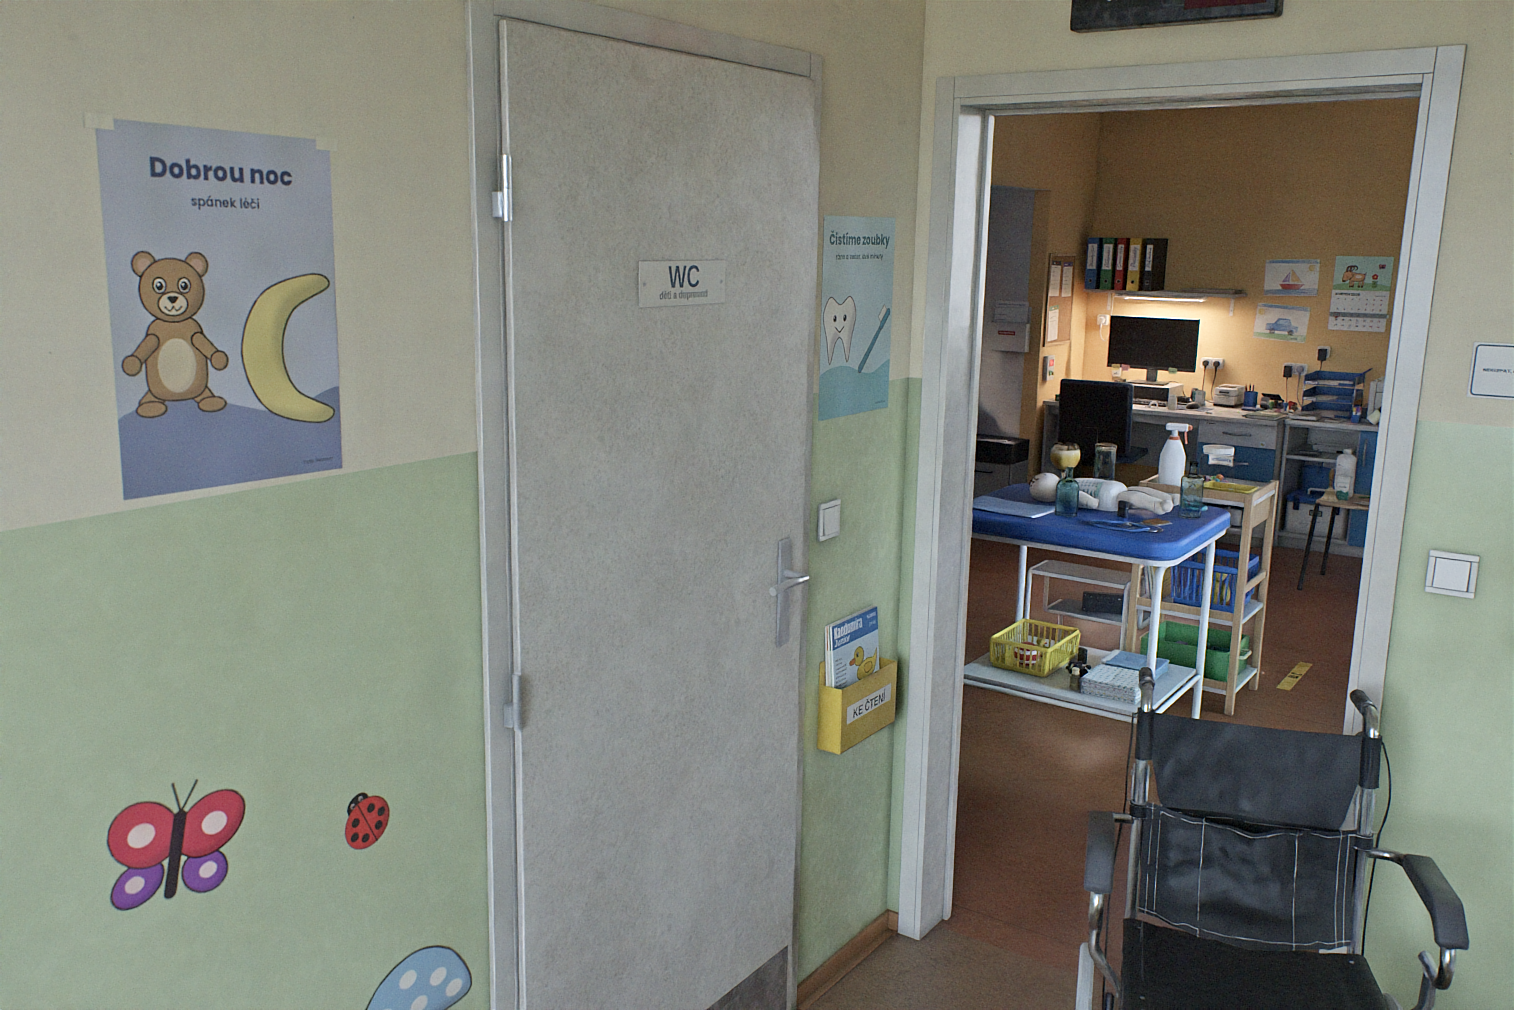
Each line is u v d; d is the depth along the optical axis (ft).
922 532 10.053
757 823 8.799
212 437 5.171
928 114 9.518
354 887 6.083
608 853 7.488
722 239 7.608
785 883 9.220
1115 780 13.893
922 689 10.279
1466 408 7.857
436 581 6.245
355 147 5.547
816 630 9.294
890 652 10.300
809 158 8.250
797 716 9.051
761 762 8.738
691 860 8.200
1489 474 7.845
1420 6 7.670
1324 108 24.546
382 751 6.110
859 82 8.794
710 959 8.537
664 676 7.706
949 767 10.730
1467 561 7.977
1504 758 8.048
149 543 5.016
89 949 5.045
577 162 6.530
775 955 9.229
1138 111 26.473
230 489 5.270
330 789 5.890
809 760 9.458
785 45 8.031
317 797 5.836
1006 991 10.002
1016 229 25.824
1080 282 27.230
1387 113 23.975
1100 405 25.006
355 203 5.583
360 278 5.654
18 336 4.524
